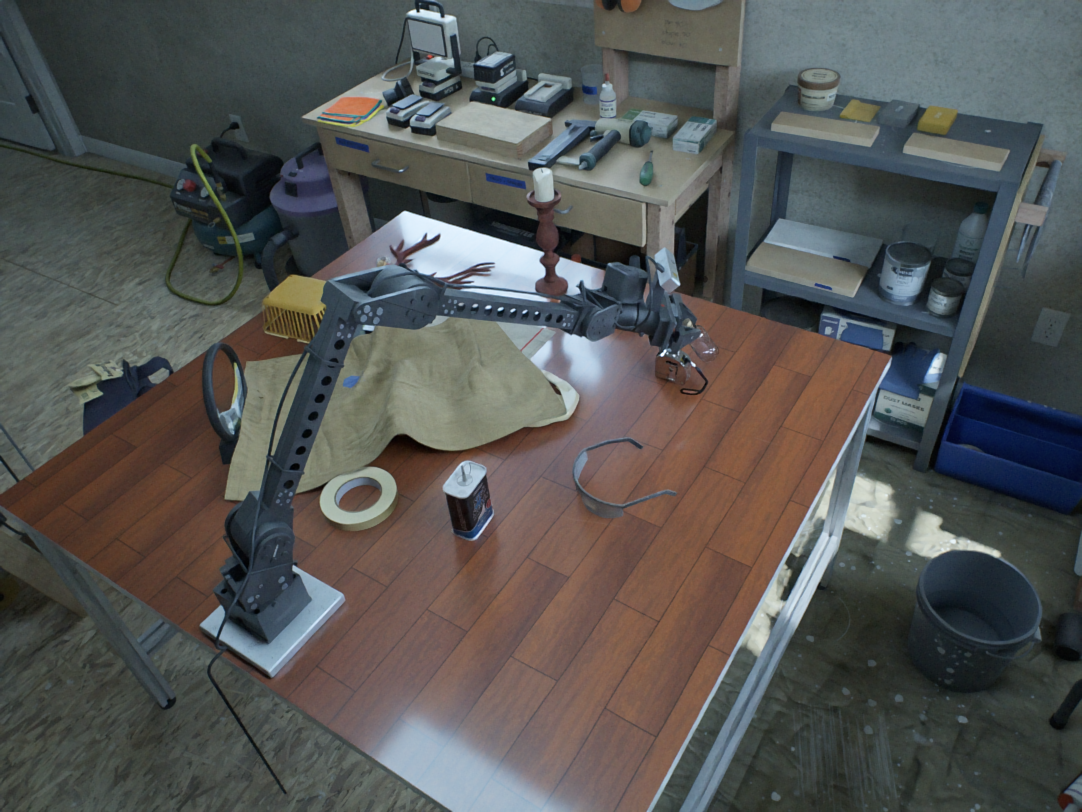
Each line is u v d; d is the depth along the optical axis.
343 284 1.130
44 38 3.986
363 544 1.398
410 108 2.452
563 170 2.205
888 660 1.989
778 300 2.583
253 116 3.537
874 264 2.322
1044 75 1.963
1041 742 1.824
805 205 2.477
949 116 2.018
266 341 1.831
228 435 1.517
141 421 1.660
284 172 3.021
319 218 3.012
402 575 1.347
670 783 1.806
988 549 2.205
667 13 2.193
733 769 1.822
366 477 1.486
